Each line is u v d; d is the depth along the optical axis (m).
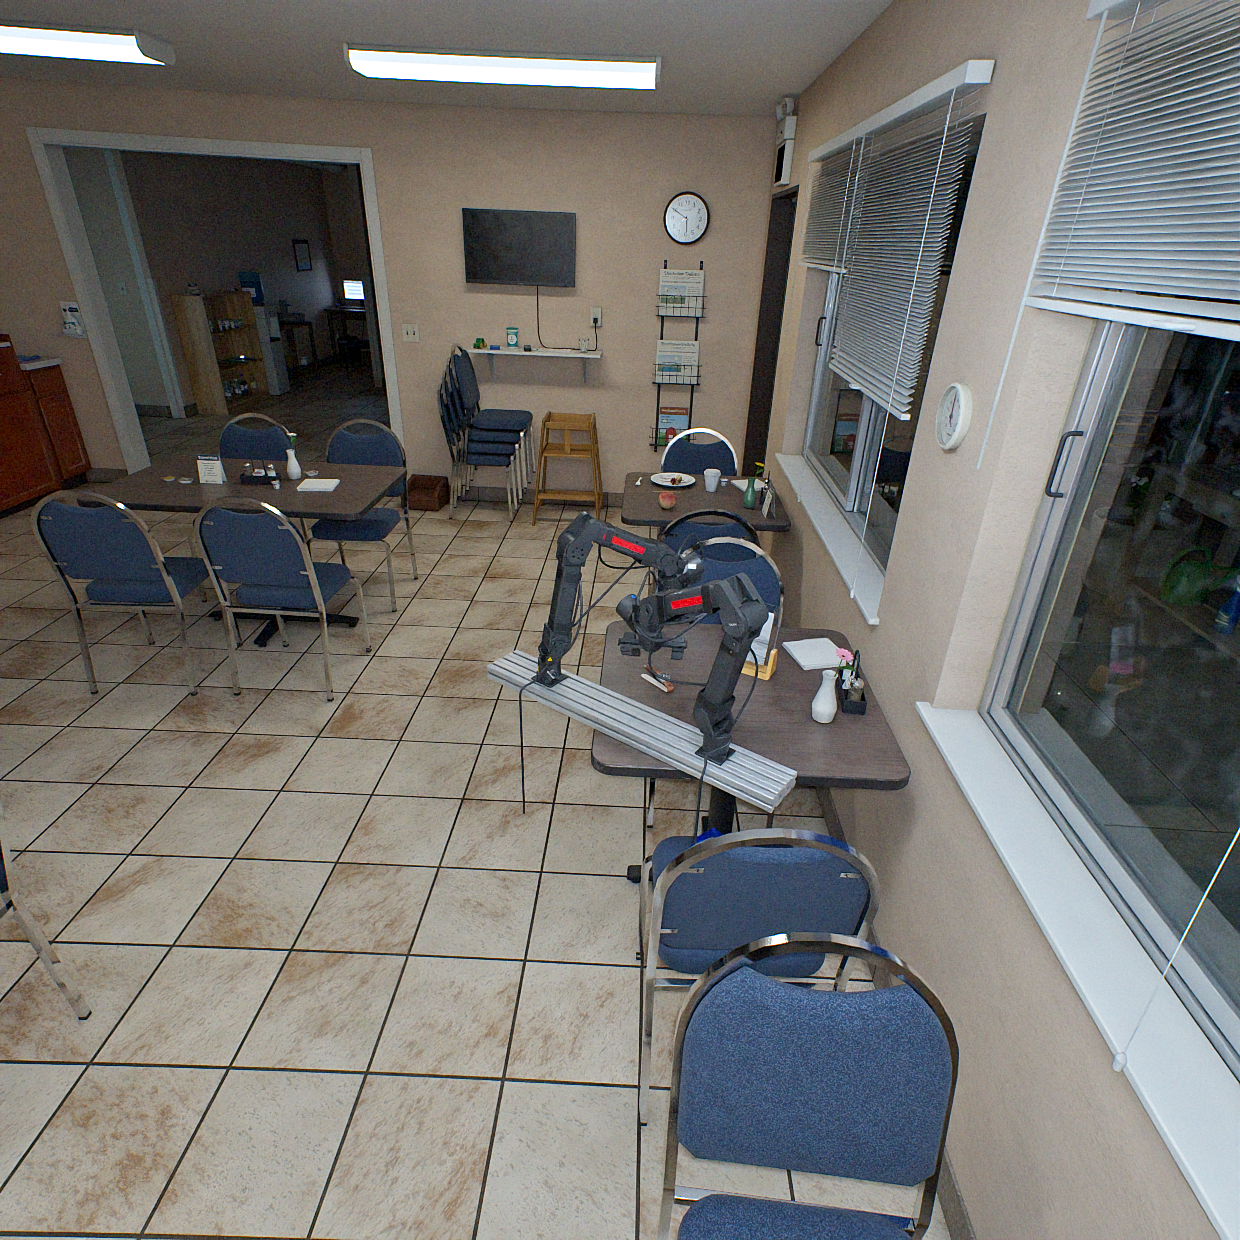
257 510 3.254
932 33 2.060
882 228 2.268
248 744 3.006
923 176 1.967
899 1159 1.178
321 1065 1.875
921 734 1.861
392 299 5.207
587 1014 2.011
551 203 4.909
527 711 3.271
